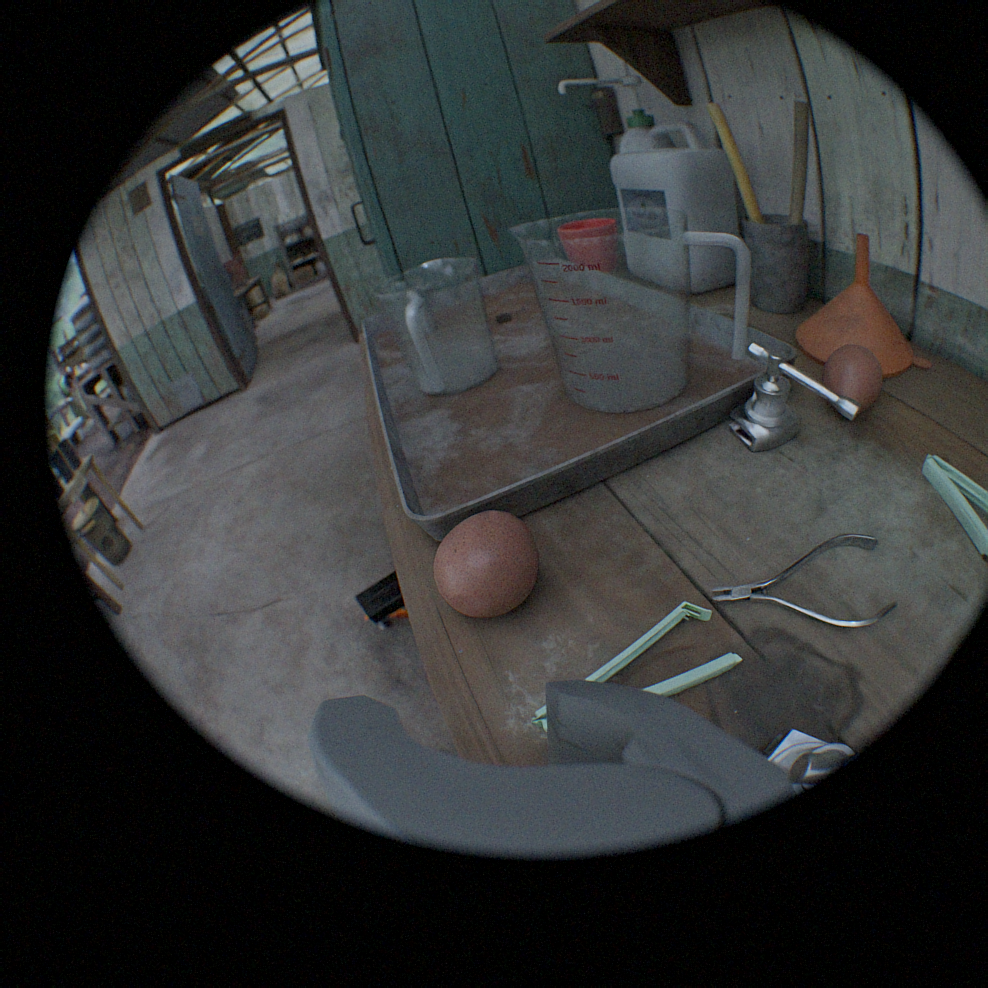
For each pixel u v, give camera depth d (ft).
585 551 0.908
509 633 0.759
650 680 0.616
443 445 1.330
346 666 3.145
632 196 2.001
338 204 8.569
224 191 22.028
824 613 0.622
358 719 0.262
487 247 2.721
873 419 1.023
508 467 1.185
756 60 1.269
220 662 3.072
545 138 2.467
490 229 2.666
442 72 1.988
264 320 16.717
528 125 2.381
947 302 1.095
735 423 1.120
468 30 1.859
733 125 1.679
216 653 3.176
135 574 4.272
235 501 5.630
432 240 2.561
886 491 0.803
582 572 0.861
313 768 2.114
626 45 1.521
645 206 1.949
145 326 7.572
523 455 1.217
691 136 1.603
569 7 1.932
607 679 0.637
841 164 1.268
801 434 1.054
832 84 1.031
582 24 1.402
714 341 1.540
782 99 1.314
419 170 2.299
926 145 0.830
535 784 0.173
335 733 0.220
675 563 0.850
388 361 1.995
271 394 8.953
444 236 2.577
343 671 3.095
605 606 0.777
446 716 0.606
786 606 0.650
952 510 0.666
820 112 1.188
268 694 2.792
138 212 6.139
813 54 0.992
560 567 0.883
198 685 2.735
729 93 1.556
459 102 2.144
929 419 0.945
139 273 6.898
